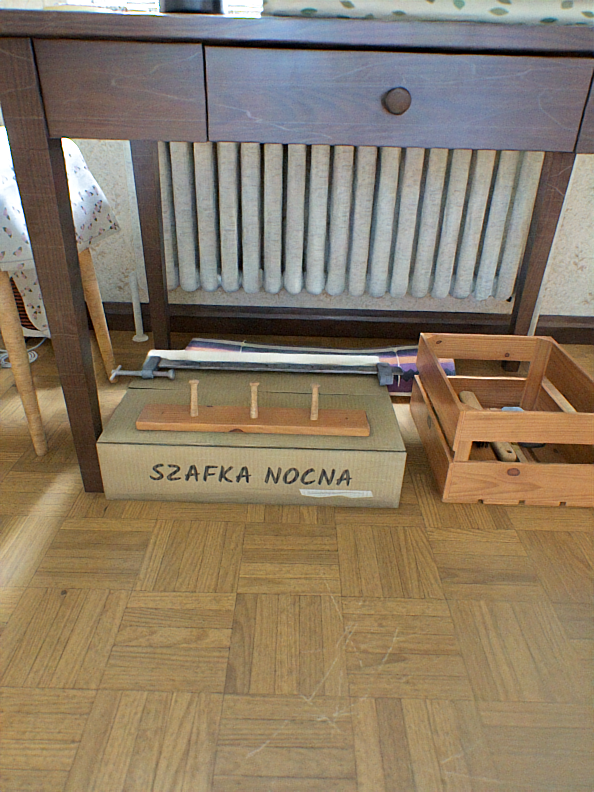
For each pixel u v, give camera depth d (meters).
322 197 1.440
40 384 1.416
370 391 1.147
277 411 1.029
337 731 0.661
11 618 0.789
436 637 0.780
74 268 0.855
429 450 1.147
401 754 0.640
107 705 0.681
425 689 0.711
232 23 0.652
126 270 1.670
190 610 0.810
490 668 0.740
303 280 1.578
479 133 0.738
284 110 0.728
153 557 0.900
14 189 0.944
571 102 0.720
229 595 0.836
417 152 1.384
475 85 0.712
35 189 0.774
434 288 1.560
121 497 1.018
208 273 1.539
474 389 1.321
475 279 1.576
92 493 1.039
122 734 0.651
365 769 0.624
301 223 1.475
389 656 0.752
